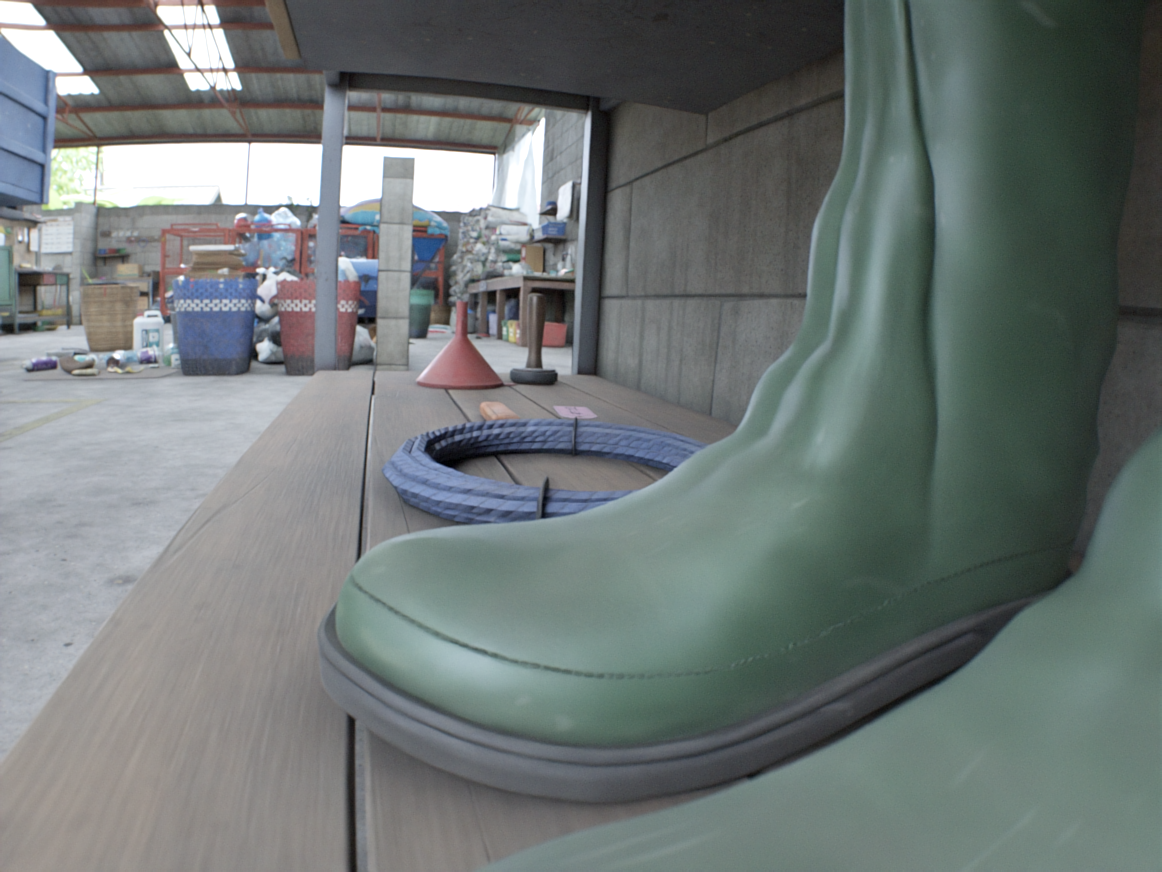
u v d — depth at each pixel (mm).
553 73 650
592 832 96
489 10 496
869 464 183
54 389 2161
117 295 3849
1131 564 91
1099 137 174
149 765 152
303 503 396
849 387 184
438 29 535
